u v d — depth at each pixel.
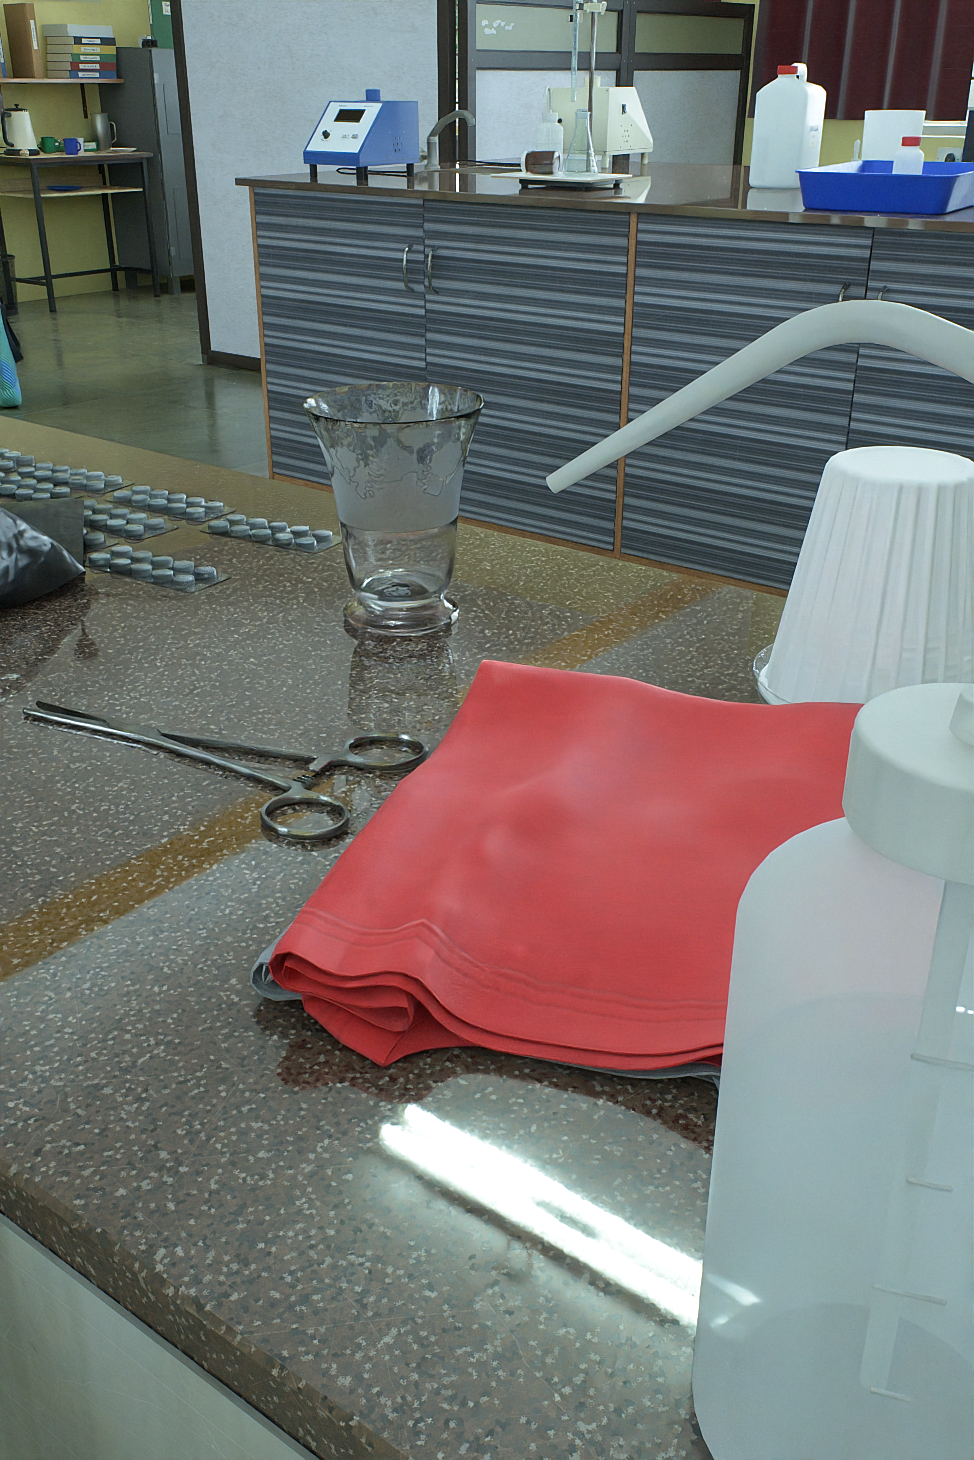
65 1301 0.375
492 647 0.689
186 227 7.873
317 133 3.767
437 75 4.856
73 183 7.687
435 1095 0.386
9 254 7.265
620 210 3.101
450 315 3.533
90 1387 0.384
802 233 2.893
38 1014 0.419
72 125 7.668
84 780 0.558
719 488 3.224
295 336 3.896
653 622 0.721
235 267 5.791
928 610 0.577
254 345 5.883
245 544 0.840
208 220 5.793
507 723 0.563
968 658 0.595
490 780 0.520
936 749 0.217
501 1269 0.330
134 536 0.853
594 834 0.486
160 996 0.428
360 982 0.401
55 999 0.426
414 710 0.620
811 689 0.606
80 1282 0.354
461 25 4.761
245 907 0.473
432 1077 0.393
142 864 0.499
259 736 0.596
